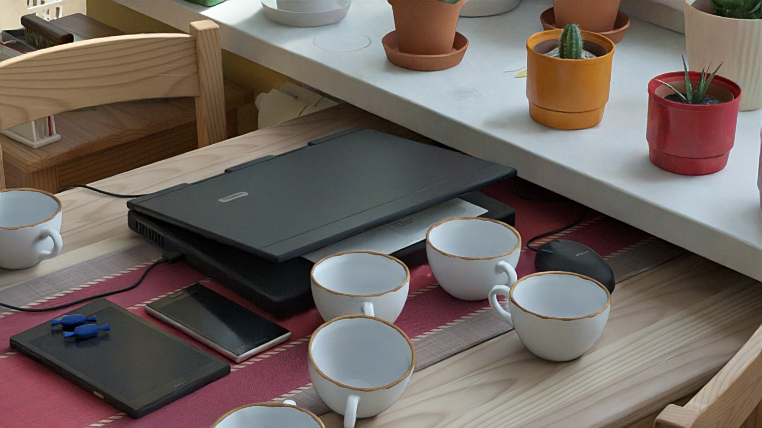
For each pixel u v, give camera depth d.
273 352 1.780
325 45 2.317
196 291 1.870
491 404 1.701
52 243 1.926
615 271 1.941
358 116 2.316
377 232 1.951
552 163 2.008
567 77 2.047
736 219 1.879
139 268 1.933
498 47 2.318
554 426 1.669
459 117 2.111
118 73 2.291
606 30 2.329
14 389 1.712
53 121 2.548
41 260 1.919
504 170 1.990
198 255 1.913
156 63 2.308
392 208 1.904
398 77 2.221
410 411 1.689
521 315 1.746
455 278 1.849
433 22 2.218
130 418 1.670
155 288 1.895
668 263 1.963
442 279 1.862
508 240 1.902
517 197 2.104
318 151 2.108
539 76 2.064
